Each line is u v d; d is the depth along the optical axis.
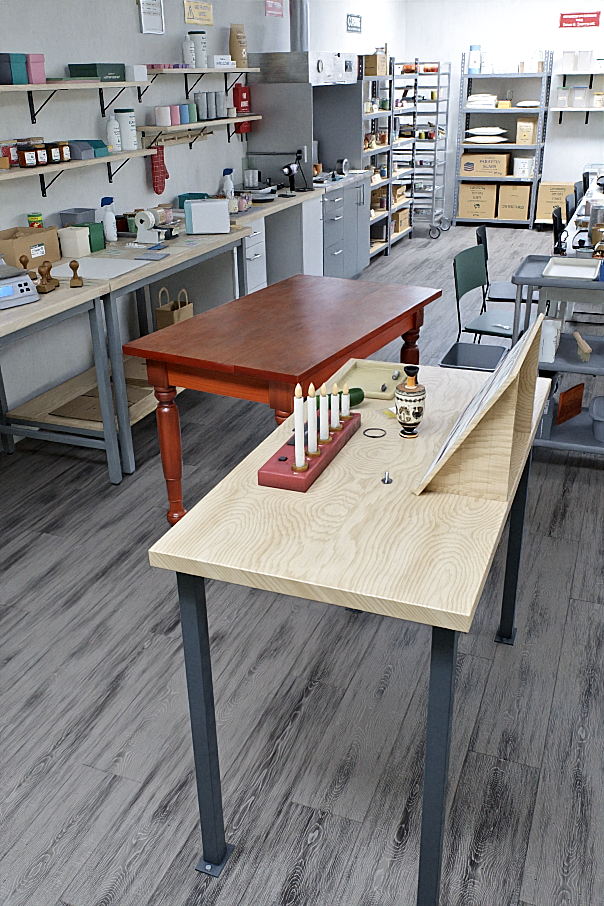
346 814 2.032
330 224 6.273
